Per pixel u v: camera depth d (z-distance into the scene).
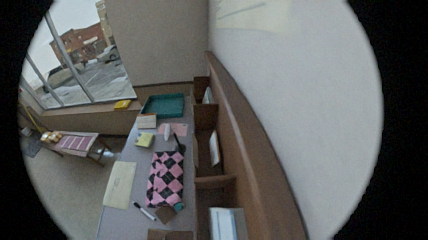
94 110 1.159
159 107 0.773
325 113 0.055
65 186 0.820
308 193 0.060
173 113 0.661
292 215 0.060
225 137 0.345
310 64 0.064
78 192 0.830
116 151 1.422
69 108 1.222
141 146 0.509
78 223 0.549
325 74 0.052
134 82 0.932
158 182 0.370
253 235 0.115
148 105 0.793
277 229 0.054
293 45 0.077
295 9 0.060
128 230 0.233
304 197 0.063
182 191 0.360
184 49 0.769
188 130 0.614
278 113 0.115
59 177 0.880
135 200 0.325
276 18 0.087
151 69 0.862
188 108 0.763
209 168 0.420
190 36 0.700
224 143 0.360
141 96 1.057
